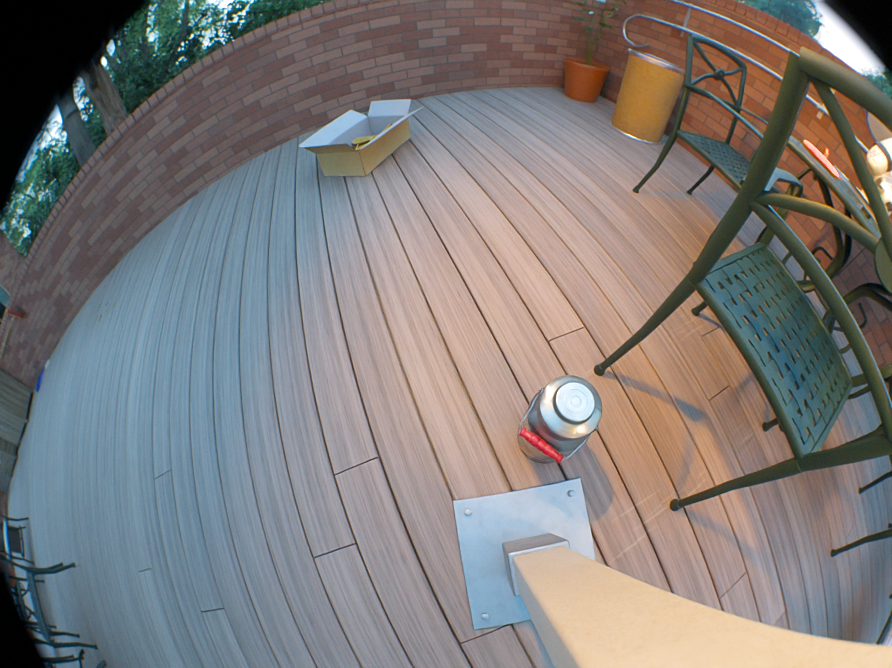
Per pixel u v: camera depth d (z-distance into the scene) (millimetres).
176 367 865
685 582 651
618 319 941
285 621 595
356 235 1073
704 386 863
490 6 1068
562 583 315
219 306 966
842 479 719
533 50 1536
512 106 1641
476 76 1694
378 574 667
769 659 64
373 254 1031
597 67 1547
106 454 701
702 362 894
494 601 642
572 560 416
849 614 459
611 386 856
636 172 1325
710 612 139
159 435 761
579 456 784
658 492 747
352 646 589
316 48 988
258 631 569
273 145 1526
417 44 1272
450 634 617
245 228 1150
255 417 803
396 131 1263
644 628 156
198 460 742
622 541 702
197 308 979
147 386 832
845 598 505
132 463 707
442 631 620
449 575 674
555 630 206
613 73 1636
